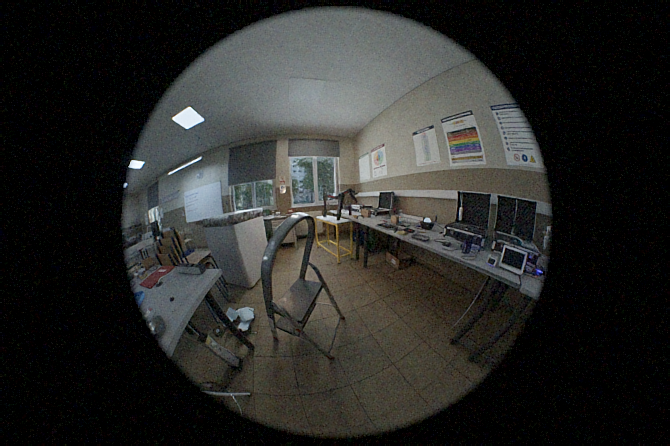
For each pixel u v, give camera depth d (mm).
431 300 871
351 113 1924
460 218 794
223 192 2284
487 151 424
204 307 603
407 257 1658
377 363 420
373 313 916
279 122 1955
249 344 431
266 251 375
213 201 2186
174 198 1433
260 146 2405
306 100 1412
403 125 1443
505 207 324
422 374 210
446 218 1153
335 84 1075
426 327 595
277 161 2674
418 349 428
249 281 1174
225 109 883
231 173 2264
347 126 2493
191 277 289
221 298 860
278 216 2387
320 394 204
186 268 295
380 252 2211
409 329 643
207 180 1992
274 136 2476
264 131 2145
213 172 2030
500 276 165
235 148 2141
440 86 493
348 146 3206
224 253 1061
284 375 308
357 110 1805
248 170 2435
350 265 1850
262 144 2410
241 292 1078
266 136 2397
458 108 493
